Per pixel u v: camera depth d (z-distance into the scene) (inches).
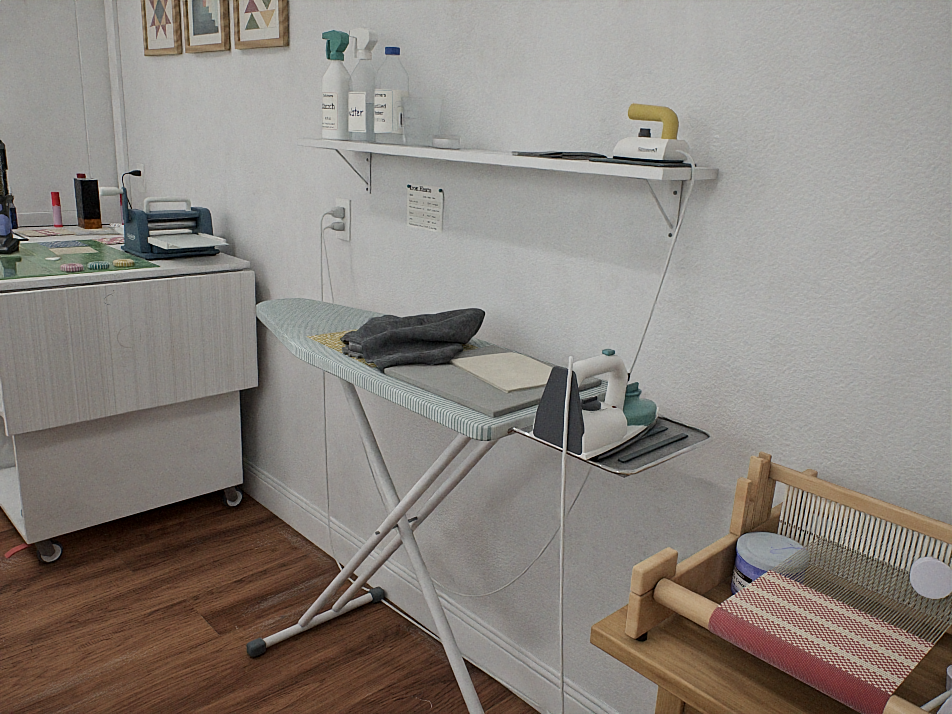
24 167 125.70
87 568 96.08
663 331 59.31
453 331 64.69
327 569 98.34
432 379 57.99
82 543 101.53
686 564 41.94
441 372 59.72
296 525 107.01
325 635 85.76
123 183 127.02
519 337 70.66
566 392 46.29
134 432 98.77
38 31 122.59
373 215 83.87
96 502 97.59
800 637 35.28
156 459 101.62
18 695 74.90
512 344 71.46
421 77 74.77
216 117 106.47
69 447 93.76
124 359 92.61
